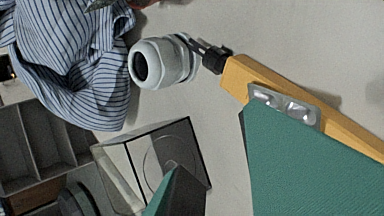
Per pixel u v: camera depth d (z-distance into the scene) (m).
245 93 0.214
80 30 0.290
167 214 0.058
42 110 2.082
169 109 0.314
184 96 0.292
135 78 0.256
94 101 0.322
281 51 0.207
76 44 0.299
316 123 0.172
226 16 0.232
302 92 0.197
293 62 0.202
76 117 0.326
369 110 0.172
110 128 0.344
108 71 0.313
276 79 0.204
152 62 0.235
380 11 0.151
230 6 0.226
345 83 0.179
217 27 0.241
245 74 0.210
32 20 0.267
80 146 2.278
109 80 0.315
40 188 3.021
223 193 0.290
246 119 0.061
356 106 0.178
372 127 0.173
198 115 0.285
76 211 2.635
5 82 2.178
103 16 0.295
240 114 0.070
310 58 0.192
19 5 0.266
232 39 0.234
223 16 0.234
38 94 0.317
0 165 1.835
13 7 0.297
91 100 0.323
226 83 0.225
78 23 0.283
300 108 0.174
